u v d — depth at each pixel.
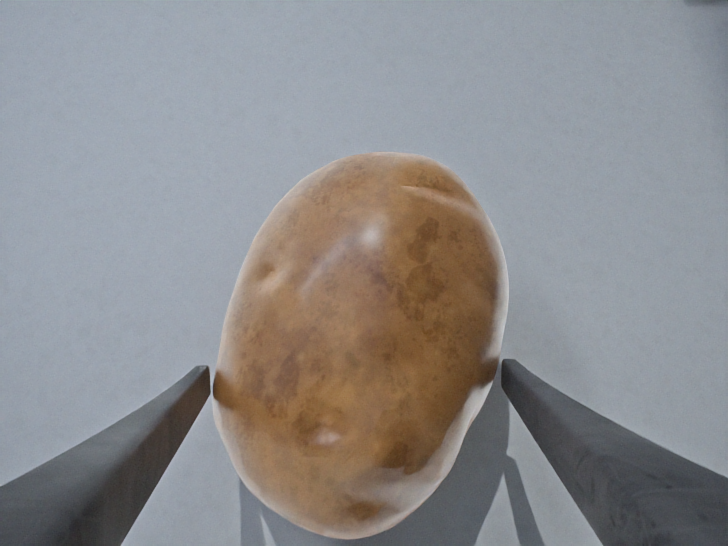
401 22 0.238
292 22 0.234
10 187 0.206
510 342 0.202
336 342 0.136
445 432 0.139
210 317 0.198
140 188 0.209
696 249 0.217
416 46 0.235
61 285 0.197
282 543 0.179
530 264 0.211
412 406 0.135
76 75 0.220
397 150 0.221
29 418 0.184
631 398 0.200
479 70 0.233
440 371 0.138
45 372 0.189
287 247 0.149
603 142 0.228
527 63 0.236
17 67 0.220
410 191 0.148
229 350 0.149
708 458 0.196
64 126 0.214
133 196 0.208
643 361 0.204
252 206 0.210
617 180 0.224
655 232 0.218
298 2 0.237
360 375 0.135
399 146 0.221
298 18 0.235
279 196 0.212
